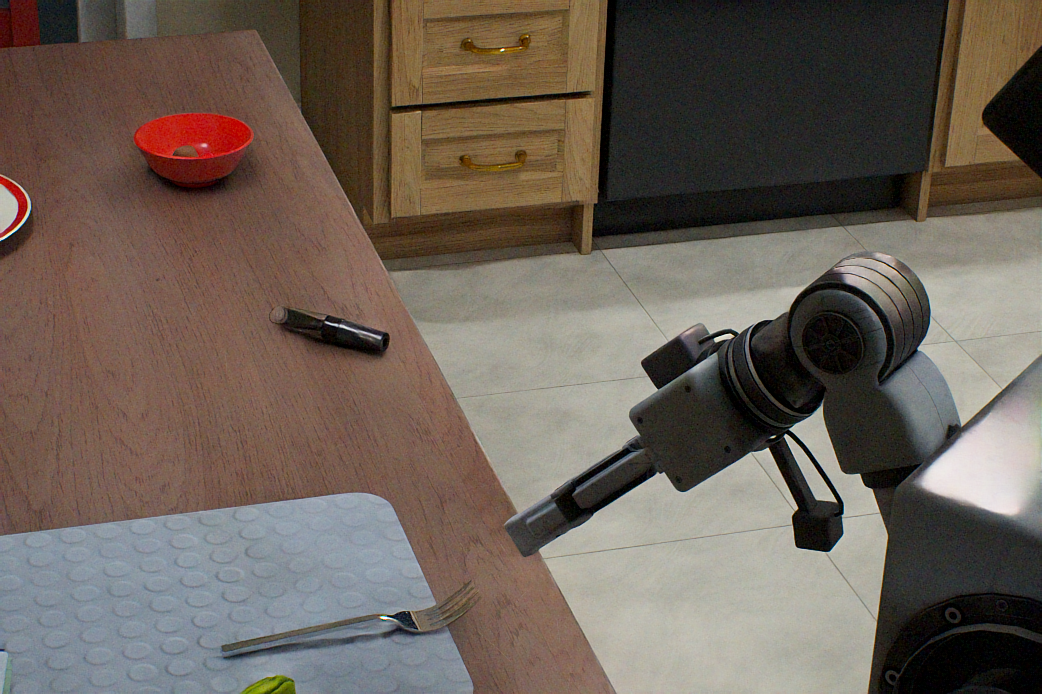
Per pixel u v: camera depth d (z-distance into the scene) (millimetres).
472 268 3826
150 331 1972
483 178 3723
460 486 1757
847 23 3786
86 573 1630
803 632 2902
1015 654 856
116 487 1740
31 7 2888
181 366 1917
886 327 1250
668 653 2852
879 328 1248
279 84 2504
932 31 3840
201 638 1563
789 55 3783
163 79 2508
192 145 2299
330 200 2230
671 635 2887
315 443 1809
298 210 2207
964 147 3957
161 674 1524
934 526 856
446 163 3688
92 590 1611
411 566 1651
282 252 2121
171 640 1559
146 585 1618
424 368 1926
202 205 2211
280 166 2301
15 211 2142
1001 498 855
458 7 3565
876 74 3848
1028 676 844
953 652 873
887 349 1254
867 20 3794
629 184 3812
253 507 1716
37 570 1631
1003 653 859
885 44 3826
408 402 1873
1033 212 4104
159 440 1806
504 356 3548
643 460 1353
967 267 3888
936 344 3628
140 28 4084
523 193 3752
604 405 3418
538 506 1411
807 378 1289
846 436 1285
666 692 2779
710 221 3994
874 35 3812
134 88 2482
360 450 1801
